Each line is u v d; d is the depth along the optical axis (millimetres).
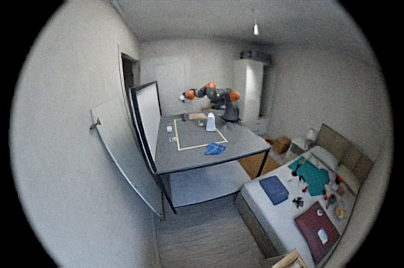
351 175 655
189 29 1600
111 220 465
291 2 333
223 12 956
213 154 1126
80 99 392
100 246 247
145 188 1120
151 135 1112
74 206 230
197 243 1017
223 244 988
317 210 613
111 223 450
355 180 544
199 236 1101
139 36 1426
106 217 432
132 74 1950
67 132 295
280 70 2211
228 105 1698
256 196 1025
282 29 1041
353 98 658
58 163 212
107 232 368
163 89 2139
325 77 1141
